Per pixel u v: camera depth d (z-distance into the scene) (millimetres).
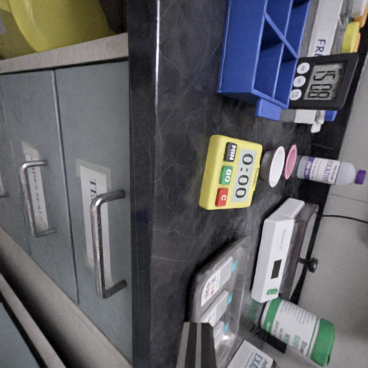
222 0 174
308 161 532
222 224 275
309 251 675
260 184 352
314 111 392
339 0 341
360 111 553
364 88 540
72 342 450
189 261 232
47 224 407
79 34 560
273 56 212
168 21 138
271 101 216
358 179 485
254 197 344
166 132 160
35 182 400
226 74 188
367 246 600
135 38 144
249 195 248
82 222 319
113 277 296
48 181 364
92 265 327
